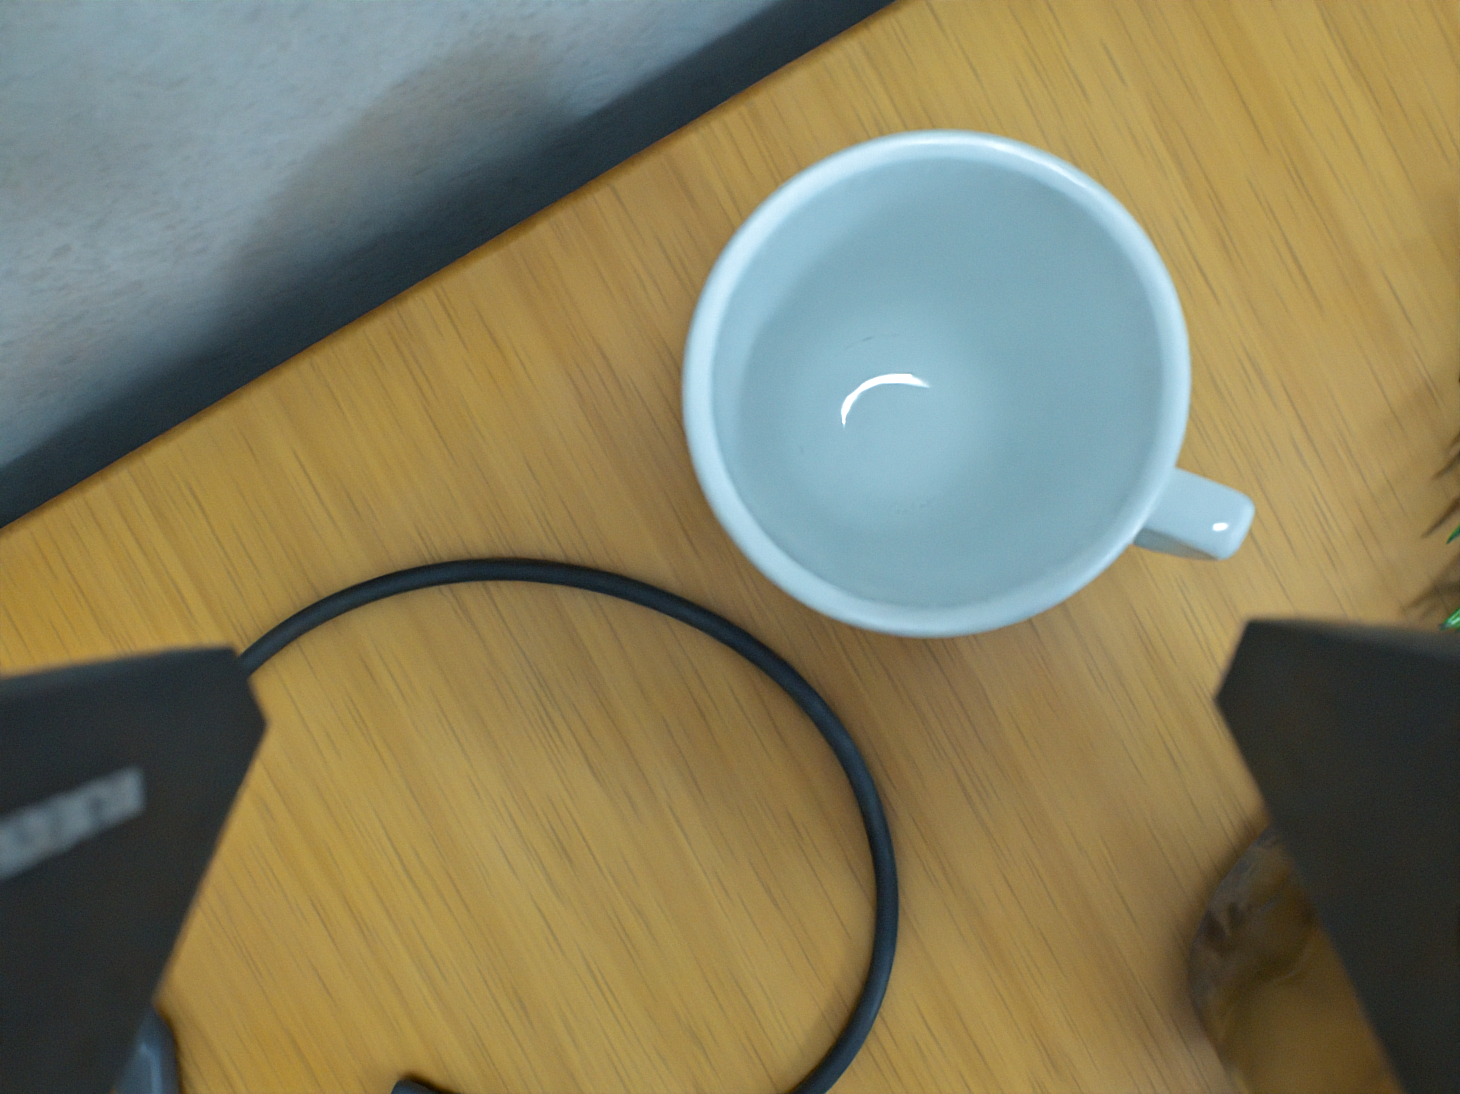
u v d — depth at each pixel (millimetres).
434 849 296
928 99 270
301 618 288
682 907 291
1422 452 266
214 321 299
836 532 253
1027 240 199
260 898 301
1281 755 91
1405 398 265
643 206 278
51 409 299
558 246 280
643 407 282
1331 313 265
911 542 254
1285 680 90
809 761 285
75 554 298
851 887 287
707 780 288
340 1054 303
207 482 293
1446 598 268
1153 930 281
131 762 81
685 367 178
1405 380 265
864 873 286
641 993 294
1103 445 201
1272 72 262
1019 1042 286
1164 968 281
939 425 269
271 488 292
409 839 296
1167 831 279
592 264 280
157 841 85
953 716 281
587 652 288
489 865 295
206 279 273
